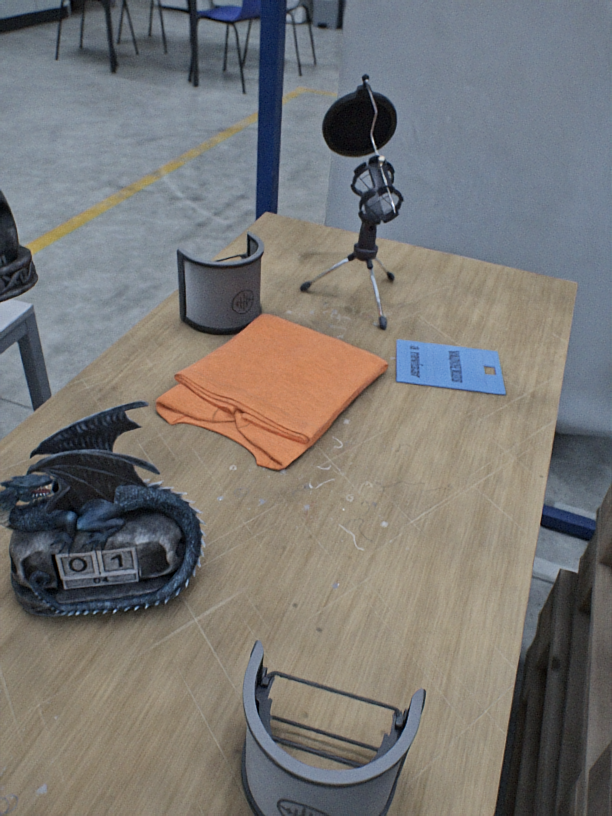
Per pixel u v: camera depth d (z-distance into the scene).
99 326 2.362
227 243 2.934
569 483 1.904
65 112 4.195
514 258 1.603
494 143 1.439
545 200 1.478
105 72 4.993
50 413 0.828
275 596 0.645
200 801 0.501
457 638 0.623
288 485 0.760
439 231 1.616
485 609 0.649
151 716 0.548
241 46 5.984
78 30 6.042
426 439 0.838
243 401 0.836
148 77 4.966
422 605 0.648
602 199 1.447
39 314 2.395
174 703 0.557
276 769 0.433
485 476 0.794
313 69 5.501
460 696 0.579
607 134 1.358
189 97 4.634
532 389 0.936
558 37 1.277
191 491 0.743
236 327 0.987
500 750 0.545
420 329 1.038
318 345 0.933
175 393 0.847
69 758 0.518
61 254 2.753
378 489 0.765
